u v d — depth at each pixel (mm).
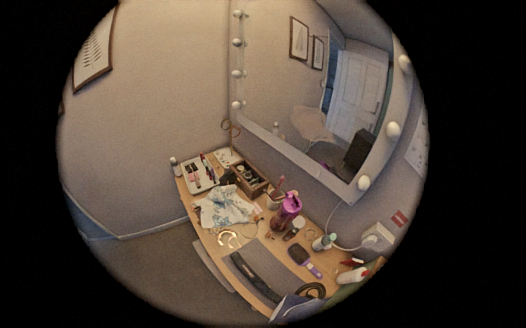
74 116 182
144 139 556
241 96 585
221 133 856
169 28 352
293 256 321
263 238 412
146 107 495
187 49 472
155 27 307
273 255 342
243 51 457
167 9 273
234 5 386
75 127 205
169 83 514
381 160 169
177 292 384
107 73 269
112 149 438
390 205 141
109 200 484
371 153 194
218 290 501
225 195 545
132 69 357
